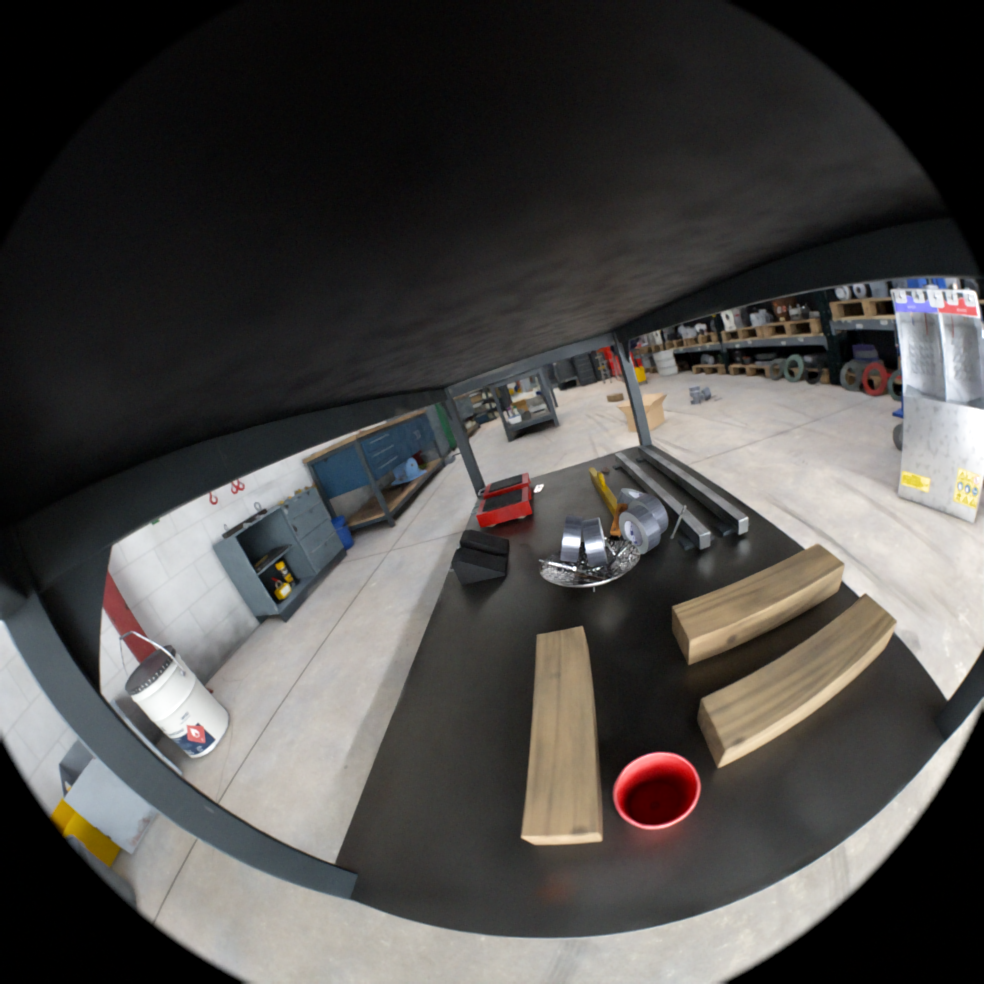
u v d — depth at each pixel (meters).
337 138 0.055
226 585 1.552
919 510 0.409
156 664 0.698
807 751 0.186
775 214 0.145
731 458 1.538
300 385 0.364
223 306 0.117
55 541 0.106
